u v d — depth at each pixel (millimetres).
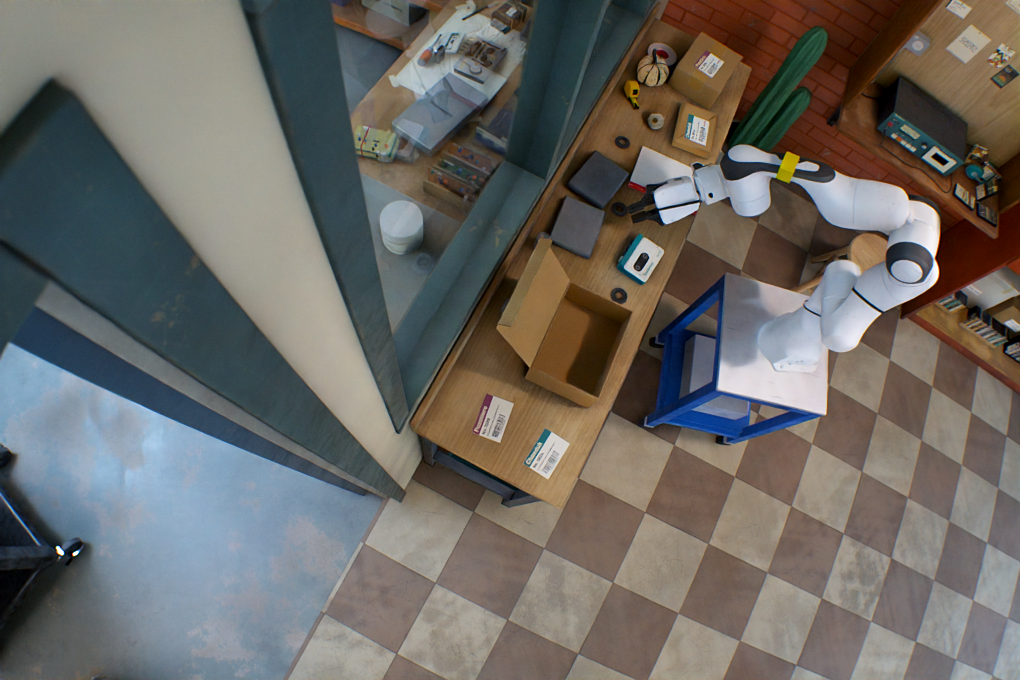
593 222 1547
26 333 303
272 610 1957
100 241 174
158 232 203
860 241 2219
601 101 1629
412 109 1651
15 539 1729
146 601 1902
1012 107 1806
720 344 1712
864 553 2244
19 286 148
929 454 2428
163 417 2134
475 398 1385
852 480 2348
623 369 1447
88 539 1942
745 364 1690
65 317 242
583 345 1453
